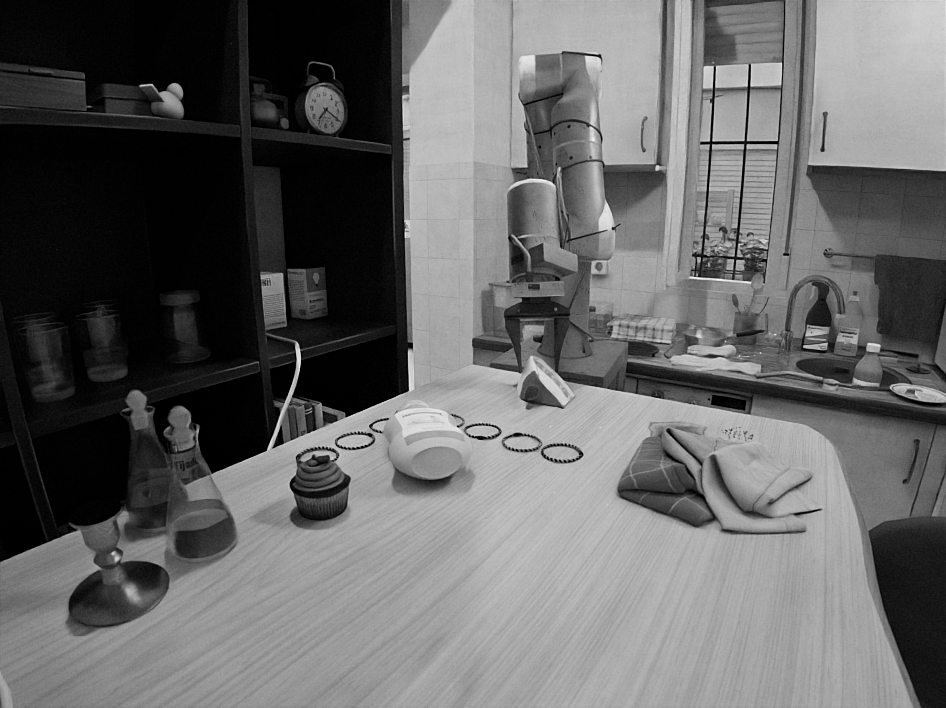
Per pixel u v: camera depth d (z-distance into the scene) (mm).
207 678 331
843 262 1778
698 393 1664
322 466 536
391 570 462
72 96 559
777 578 438
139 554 462
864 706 296
